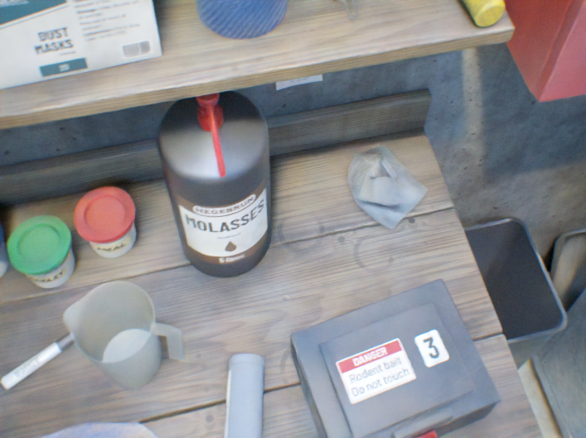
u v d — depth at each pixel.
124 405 1.018
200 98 0.873
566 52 0.868
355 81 1.187
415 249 1.169
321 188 1.225
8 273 1.120
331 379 0.956
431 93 1.267
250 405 0.972
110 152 1.151
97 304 1.098
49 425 1.000
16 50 0.723
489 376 0.974
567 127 1.481
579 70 0.906
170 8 0.832
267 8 0.784
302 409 1.024
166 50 0.797
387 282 1.136
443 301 1.030
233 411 0.969
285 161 1.253
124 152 1.152
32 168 1.130
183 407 1.020
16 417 1.004
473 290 1.133
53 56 0.744
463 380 0.960
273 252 1.157
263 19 0.793
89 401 1.019
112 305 1.098
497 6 0.805
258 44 0.807
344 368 0.962
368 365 0.966
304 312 1.103
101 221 1.097
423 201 1.219
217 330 1.083
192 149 0.913
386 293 1.125
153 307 1.099
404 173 1.238
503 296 1.865
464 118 1.357
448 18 0.840
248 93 1.143
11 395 1.020
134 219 1.180
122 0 0.714
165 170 0.939
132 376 1.041
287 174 1.238
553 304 1.611
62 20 0.711
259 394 0.990
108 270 1.129
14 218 1.173
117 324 1.082
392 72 1.192
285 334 1.083
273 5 0.789
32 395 1.021
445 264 1.156
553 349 1.781
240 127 0.932
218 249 1.045
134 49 0.770
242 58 0.795
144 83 0.771
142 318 1.089
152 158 1.177
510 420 1.026
